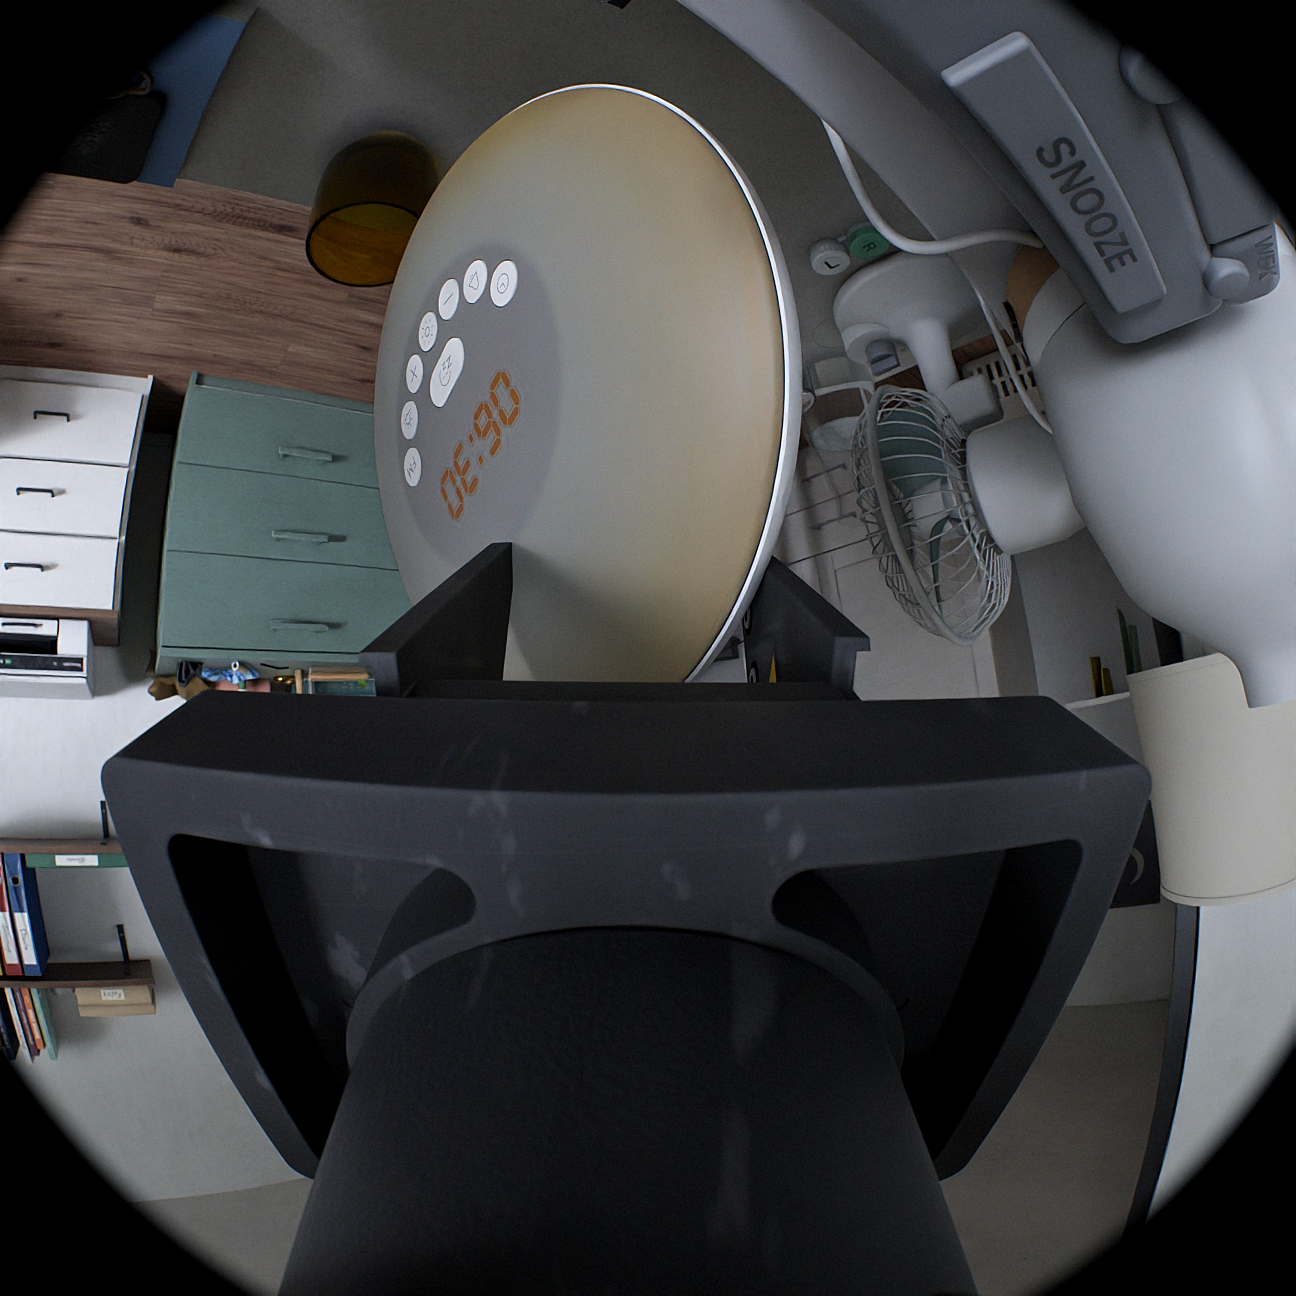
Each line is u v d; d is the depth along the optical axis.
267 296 1.285
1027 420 0.442
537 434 0.135
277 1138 0.064
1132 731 2.108
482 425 0.150
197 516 1.424
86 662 1.213
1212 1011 0.411
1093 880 0.053
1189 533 0.125
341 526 1.719
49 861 1.095
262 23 0.195
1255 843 0.289
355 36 0.228
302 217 1.075
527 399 0.135
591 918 0.051
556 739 0.057
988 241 0.152
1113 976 2.018
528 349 0.132
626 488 0.123
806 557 2.557
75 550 1.212
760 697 0.076
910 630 2.243
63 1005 1.140
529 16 0.243
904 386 2.144
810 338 0.615
